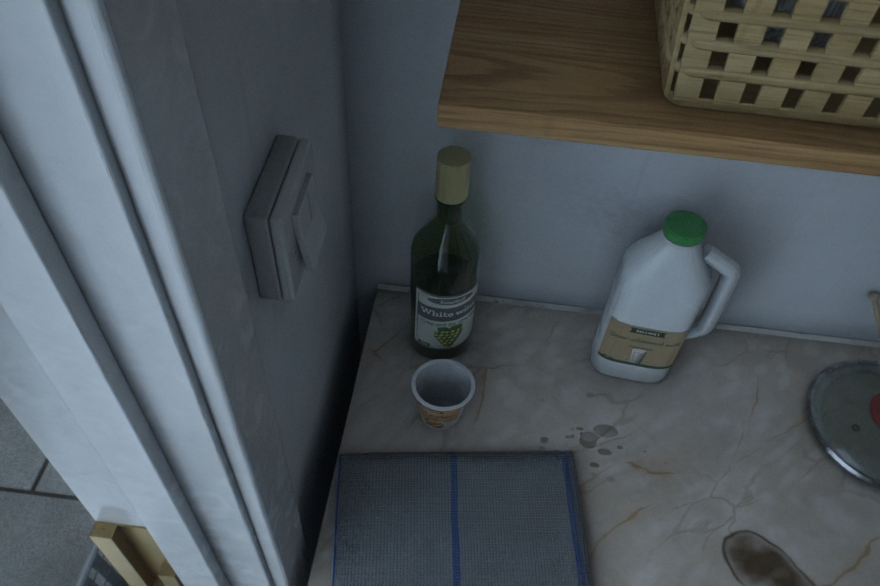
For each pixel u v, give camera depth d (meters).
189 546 0.613
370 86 0.769
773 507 0.848
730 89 0.469
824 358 0.982
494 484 0.829
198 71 0.393
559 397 0.921
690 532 0.824
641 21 0.547
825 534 0.831
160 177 0.325
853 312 0.960
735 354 0.977
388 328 0.970
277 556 0.671
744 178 0.811
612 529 0.821
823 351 0.989
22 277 0.351
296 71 0.581
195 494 0.564
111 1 0.266
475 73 0.496
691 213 0.781
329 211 0.776
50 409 0.475
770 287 0.940
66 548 1.633
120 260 0.356
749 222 0.860
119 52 0.277
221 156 0.443
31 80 0.279
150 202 0.332
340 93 0.754
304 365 0.753
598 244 0.912
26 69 0.275
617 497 0.844
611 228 0.889
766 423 0.915
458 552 0.782
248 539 0.626
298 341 0.712
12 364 0.436
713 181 0.819
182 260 0.364
